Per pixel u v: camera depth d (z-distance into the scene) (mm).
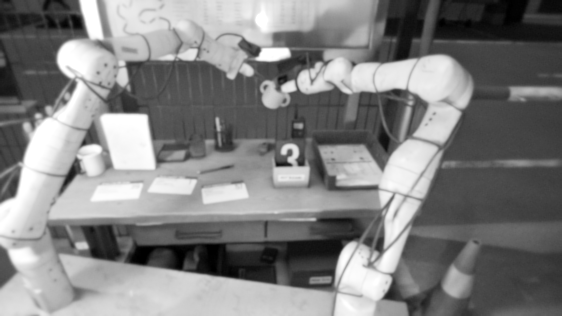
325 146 1428
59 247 1931
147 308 926
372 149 1402
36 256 817
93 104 746
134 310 919
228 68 1050
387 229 670
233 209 1063
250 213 1060
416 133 704
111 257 1778
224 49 1036
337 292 702
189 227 1125
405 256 1951
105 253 1753
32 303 926
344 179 1215
